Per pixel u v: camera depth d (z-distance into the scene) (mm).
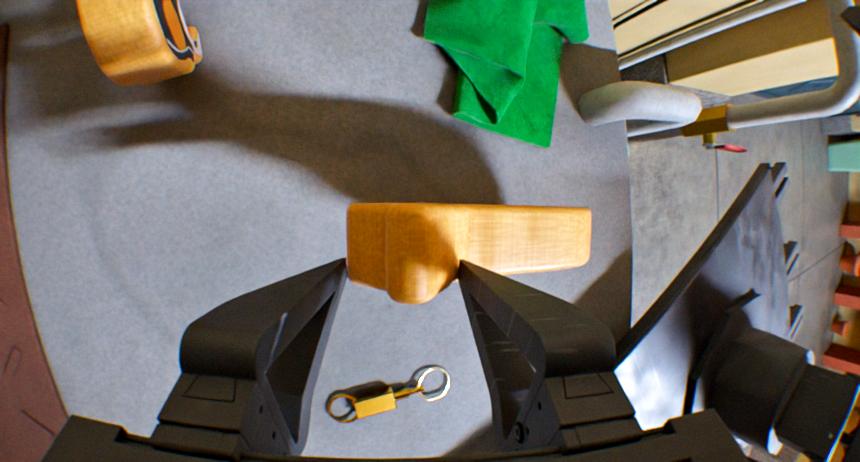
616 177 296
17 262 146
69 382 166
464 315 258
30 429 150
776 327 377
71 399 167
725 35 595
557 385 71
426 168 238
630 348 266
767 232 336
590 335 75
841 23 184
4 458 139
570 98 272
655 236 1099
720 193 1231
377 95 222
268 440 69
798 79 647
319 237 219
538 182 268
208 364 64
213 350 64
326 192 217
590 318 82
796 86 1054
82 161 162
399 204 113
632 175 1035
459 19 216
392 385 245
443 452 265
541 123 259
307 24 201
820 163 1723
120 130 169
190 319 195
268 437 69
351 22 210
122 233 176
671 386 290
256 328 70
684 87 798
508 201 261
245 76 193
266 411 69
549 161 270
